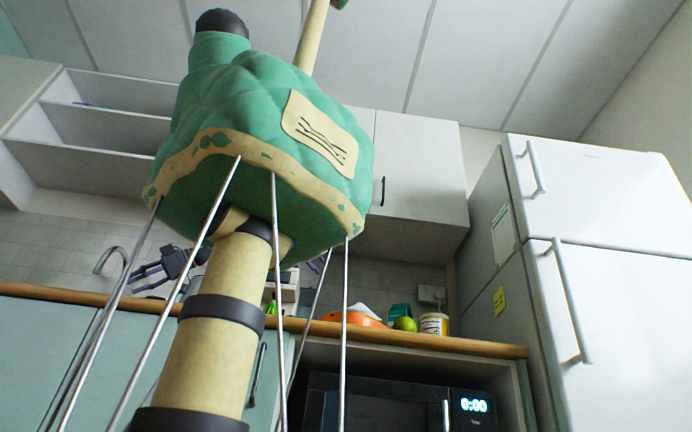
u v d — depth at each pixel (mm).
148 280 1641
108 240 1728
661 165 1422
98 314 976
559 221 1210
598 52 2027
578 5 1857
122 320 974
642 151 1938
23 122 1697
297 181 631
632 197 1308
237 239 648
